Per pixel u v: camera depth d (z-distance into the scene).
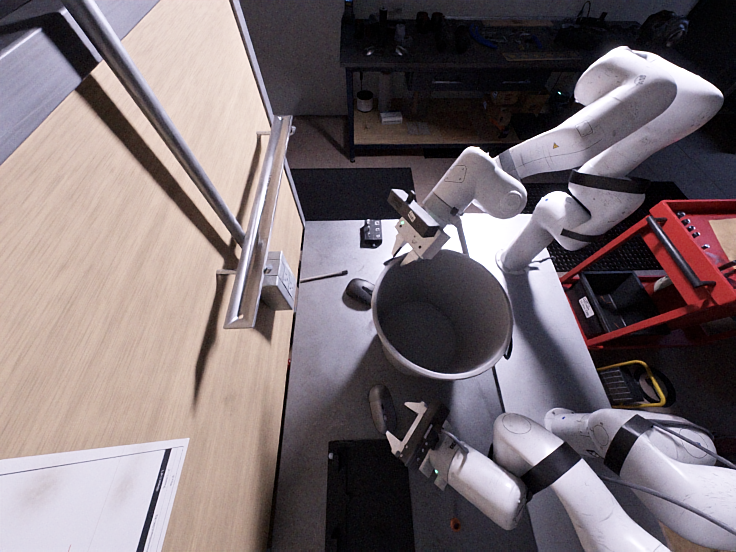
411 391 0.661
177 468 0.276
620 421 0.459
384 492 0.556
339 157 2.463
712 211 1.108
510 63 1.753
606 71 0.441
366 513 0.539
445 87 1.901
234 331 0.406
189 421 0.297
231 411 0.391
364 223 0.892
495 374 0.792
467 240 1.025
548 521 0.623
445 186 0.480
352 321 0.747
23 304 0.154
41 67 0.160
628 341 1.512
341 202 2.177
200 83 0.333
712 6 2.757
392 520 0.535
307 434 0.612
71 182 0.181
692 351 1.626
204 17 0.345
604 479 0.401
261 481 0.497
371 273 0.825
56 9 0.172
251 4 2.030
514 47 1.871
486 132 2.359
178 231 0.286
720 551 0.993
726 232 1.036
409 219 0.473
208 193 0.305
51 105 0.165
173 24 0.286
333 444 0.563
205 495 0.323
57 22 0.170
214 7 0.371
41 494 0.160
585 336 1.522
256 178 0.508
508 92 2.335
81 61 0.184
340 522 0.528
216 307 0.357
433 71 1.808
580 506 0.346
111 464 0.204
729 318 1.737
